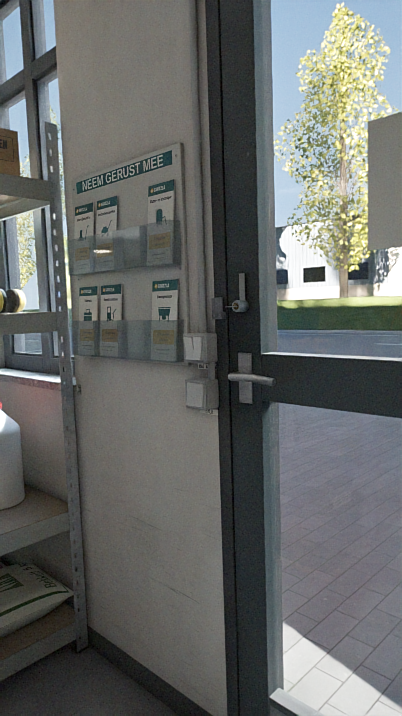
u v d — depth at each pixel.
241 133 1.163
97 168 1.547
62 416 1.829
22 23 1.950
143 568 1.580
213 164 1.225
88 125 1.558
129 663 1.684
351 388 1.035
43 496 1.911
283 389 1.152
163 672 1.560
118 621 1.705
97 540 1.747
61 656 1.804
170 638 1.520
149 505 1.529
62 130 1.657
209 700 1.426
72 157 1.633
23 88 2.017
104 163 1.521
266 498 1.227
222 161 1.207
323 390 1.080
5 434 1.785
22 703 1.594
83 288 1.629
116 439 1.614
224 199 1.217
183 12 1.249
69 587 1.913
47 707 1.575
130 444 1.565
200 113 1.242
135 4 1.364
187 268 1.321
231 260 1.219
